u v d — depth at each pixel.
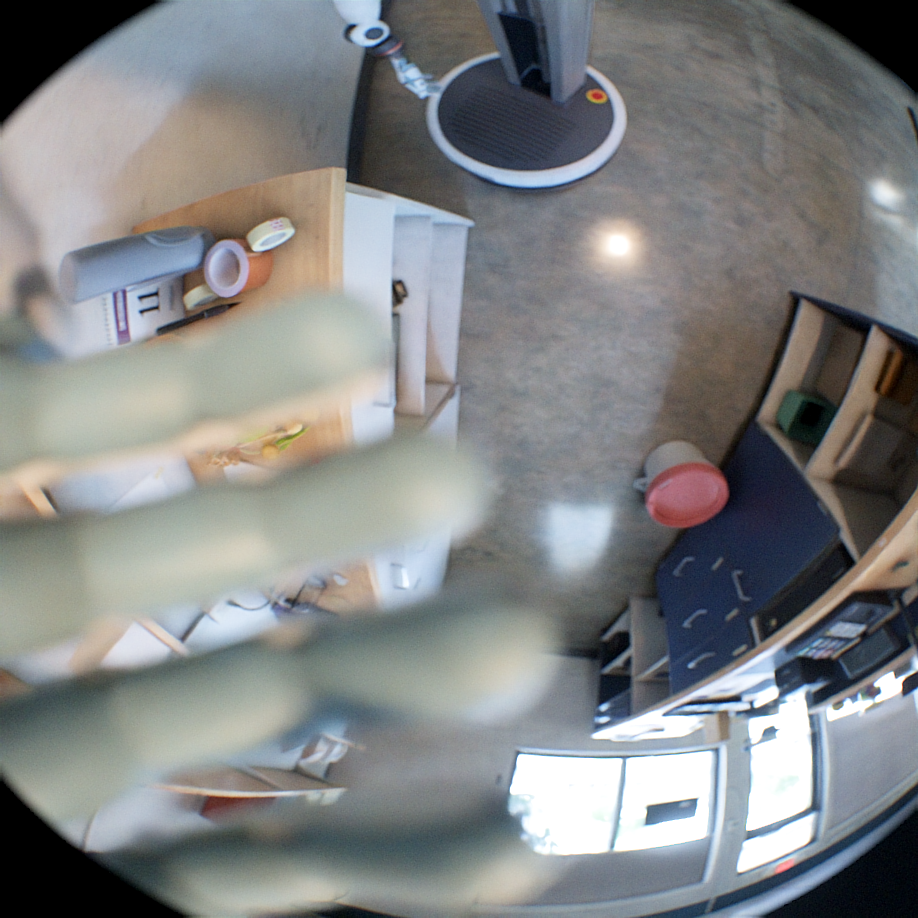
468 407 1.482
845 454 0.719
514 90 0.552
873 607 0.473
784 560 0.801
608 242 0.994
